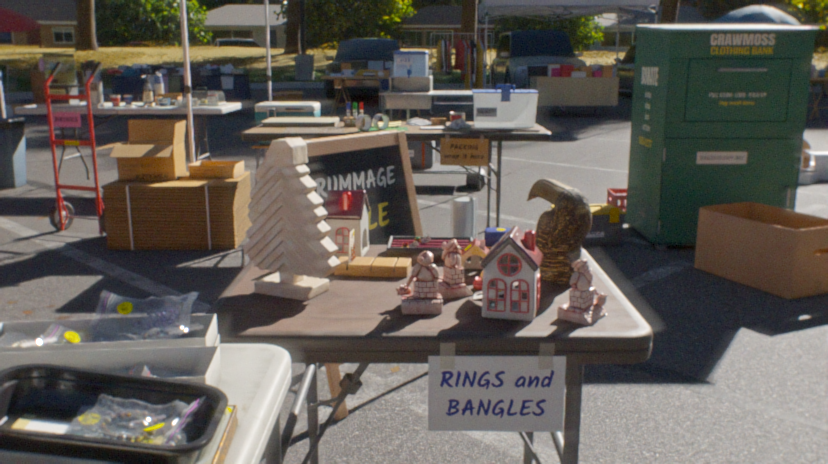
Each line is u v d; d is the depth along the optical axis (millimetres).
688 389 2736
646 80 4870
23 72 23641
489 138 4422
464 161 4450
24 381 820
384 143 2780
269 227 1398
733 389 2736
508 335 1209
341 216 1637
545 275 1494
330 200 1660
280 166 1360
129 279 4091
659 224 4642
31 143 10527
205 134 7123
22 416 799
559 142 10630
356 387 1532
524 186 7022
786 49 4413
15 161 6899
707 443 2354
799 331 3313
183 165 5009
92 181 7312
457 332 1219
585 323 1252
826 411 2566
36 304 3678
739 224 3962
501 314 1276
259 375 1055
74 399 832
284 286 1395
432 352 1209
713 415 2538
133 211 4665
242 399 981
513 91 4732
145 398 838
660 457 2272
